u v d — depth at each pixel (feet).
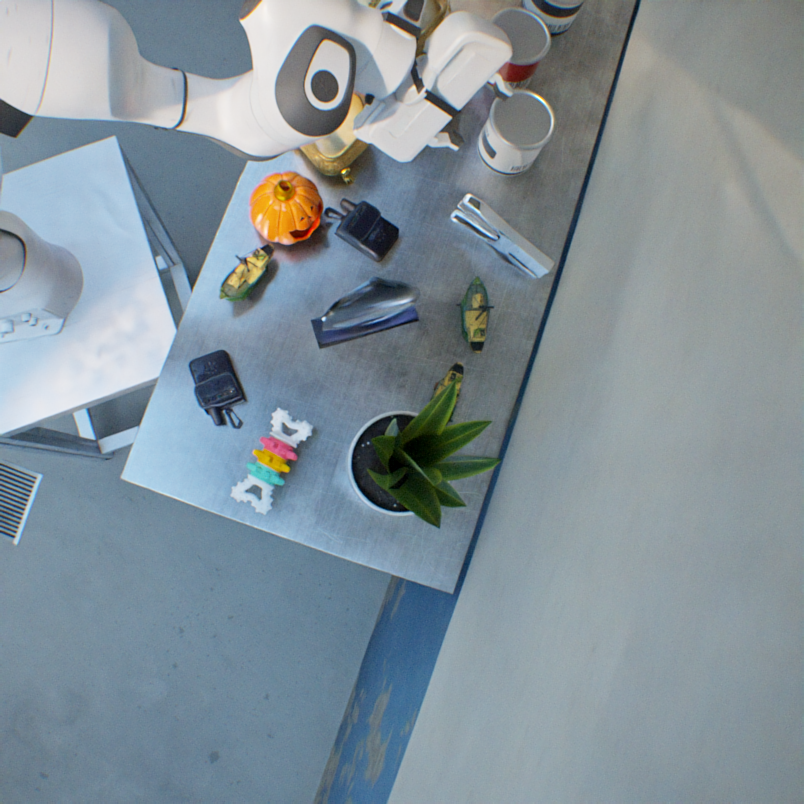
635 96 3.790
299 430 3.700
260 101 2.344
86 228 4.034
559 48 4.289
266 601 6.393
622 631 1.905
